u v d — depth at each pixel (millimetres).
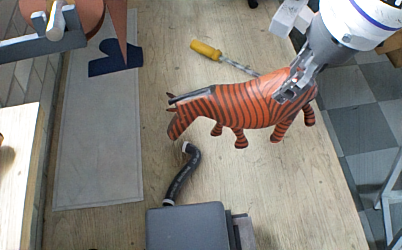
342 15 454
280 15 515
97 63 1214
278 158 954
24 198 402
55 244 866
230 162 960
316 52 526
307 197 883
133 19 1343
